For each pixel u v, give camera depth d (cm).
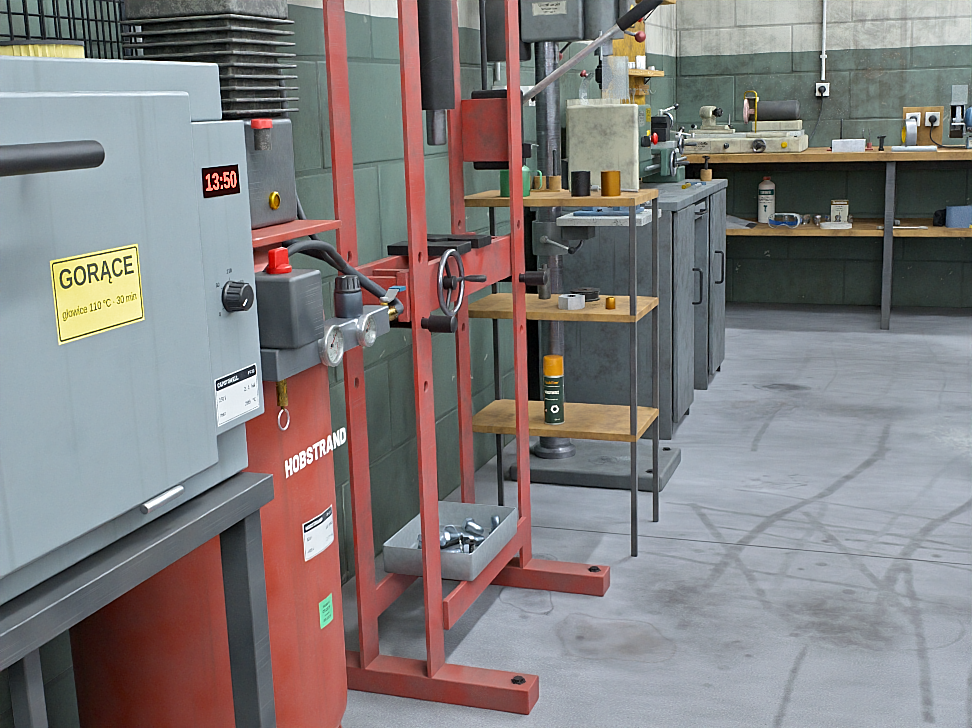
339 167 218.1
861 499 341.9
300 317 148.5
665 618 267.8
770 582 285.7
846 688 233.5
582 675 242.5
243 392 129.7
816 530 318.8
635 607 274.2
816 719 222.3
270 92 177.7
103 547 112.2
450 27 237.5
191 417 118.7
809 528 320.4
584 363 411.7
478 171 369.8
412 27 211.0
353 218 224.4
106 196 104.8
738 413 438.9
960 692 230.4
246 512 130.4
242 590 134.6
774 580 286.8
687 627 262.9
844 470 368.6
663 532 321.0
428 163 332.0
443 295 233.0
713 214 462.3
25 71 99.6
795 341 563.4
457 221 275.3
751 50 644.1
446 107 239.2
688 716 225.0
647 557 303.9
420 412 221.8
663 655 250.1
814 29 631.4
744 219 647.4
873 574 288.4
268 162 175.1
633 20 268.4
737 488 355.0
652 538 316.9
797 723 221.1
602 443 388.2
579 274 405.6
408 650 256.2
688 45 654.3
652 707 228.8
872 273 647.4
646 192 301.3
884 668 241.1
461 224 277.8
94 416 104.5
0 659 95.4
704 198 459.9
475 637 261.4
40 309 97.5
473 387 373.3
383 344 308.4
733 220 627.3
